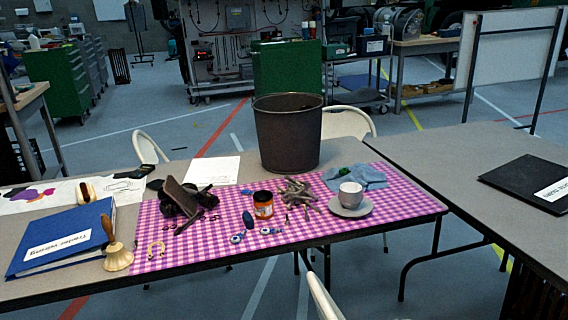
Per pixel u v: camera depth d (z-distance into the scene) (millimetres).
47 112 3002
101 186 1482
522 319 1611
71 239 1092
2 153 2312
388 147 1708
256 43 3952
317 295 815
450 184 1360
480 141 1719
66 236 1112
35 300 946
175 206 1252
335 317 755
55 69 4405
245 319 1775
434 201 1256
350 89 5835
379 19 9246
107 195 1411
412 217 1175
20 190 1486
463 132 1835
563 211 1149
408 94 4513
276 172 1508
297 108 1641
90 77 5440
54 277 998
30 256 1050
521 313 1642
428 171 1465
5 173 2343
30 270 1010
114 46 11108
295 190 1287
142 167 1595
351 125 2199
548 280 975
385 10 9134
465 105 2972
